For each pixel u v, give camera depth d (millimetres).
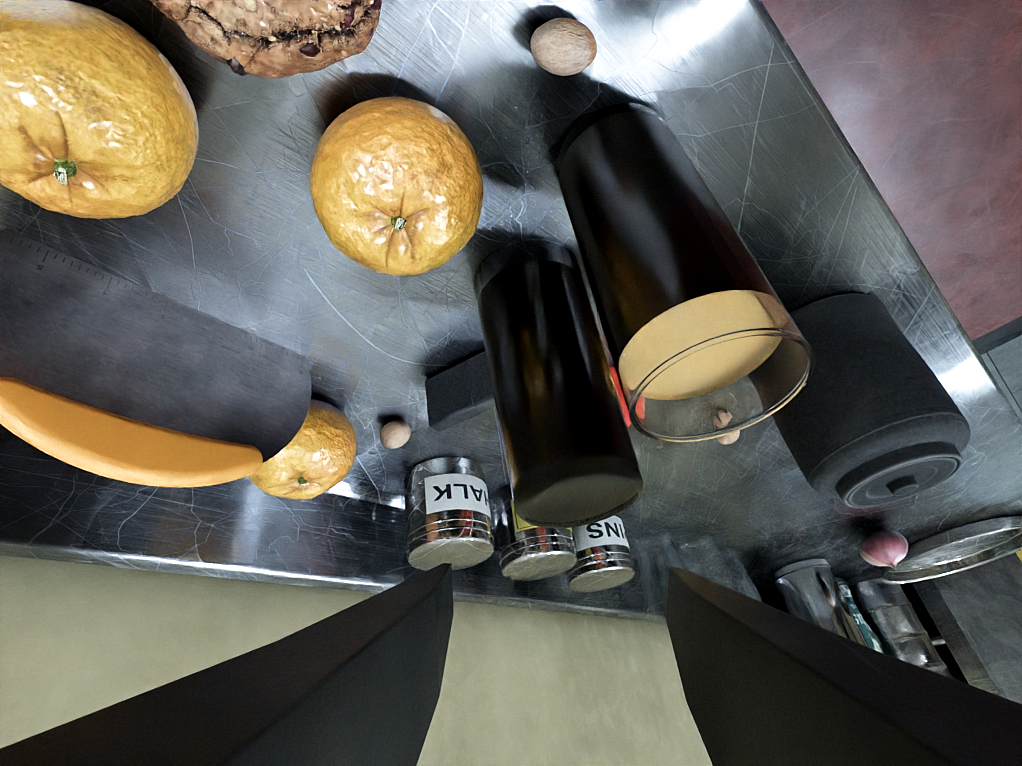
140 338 272
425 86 231
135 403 255
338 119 214
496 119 247
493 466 495
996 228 1624
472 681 503
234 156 242
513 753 493
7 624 316
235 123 231
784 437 391
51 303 249
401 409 407
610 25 224
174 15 186
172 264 280
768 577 955
